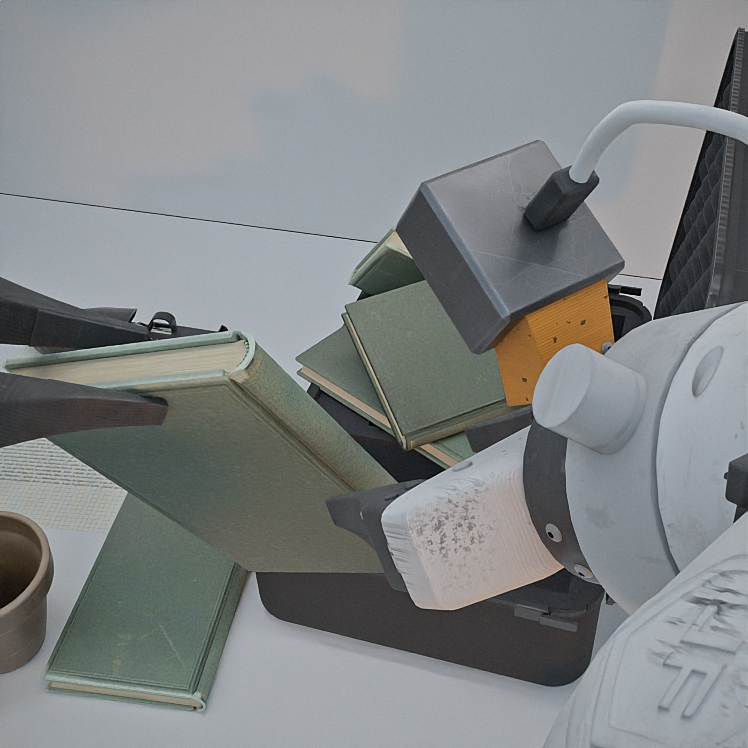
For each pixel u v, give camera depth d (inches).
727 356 7.41
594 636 29.27
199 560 33.48
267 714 29.91
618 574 8.35
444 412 31.41
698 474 7.24
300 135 46.68
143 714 30.08
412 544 9.90
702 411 7.33
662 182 42.93
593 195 44.27
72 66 47.91
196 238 50.26
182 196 51.02
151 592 32.54
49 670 30.45
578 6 39.24
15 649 30.35
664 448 7.59
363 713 29.81
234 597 32.45
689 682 4.13
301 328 44.27
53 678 30.22
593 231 10.13
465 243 9.60
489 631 28.90
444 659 30.54
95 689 30.40
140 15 45.09
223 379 14.33
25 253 49.83
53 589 33.80
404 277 35.68
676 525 7.50
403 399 31.31
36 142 51.54
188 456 17.12
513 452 10.15
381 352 31.78
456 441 31.64
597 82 40.96
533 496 9.67
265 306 45.63
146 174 50.79
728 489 5.92
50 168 52.38
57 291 47.20
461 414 31.52
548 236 9.94
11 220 52.31
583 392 7.71
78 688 30.53
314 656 31.38
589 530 8.44
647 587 8.12
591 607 27.49
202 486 18.29
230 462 17.05
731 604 4.37
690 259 28.84
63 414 14.26
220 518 19.70
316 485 17.34
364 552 20.10
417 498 9.98
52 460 38.52
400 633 30.35
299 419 15.44
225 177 49.47
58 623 32.73
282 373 14.98
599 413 7.77
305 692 30.43
